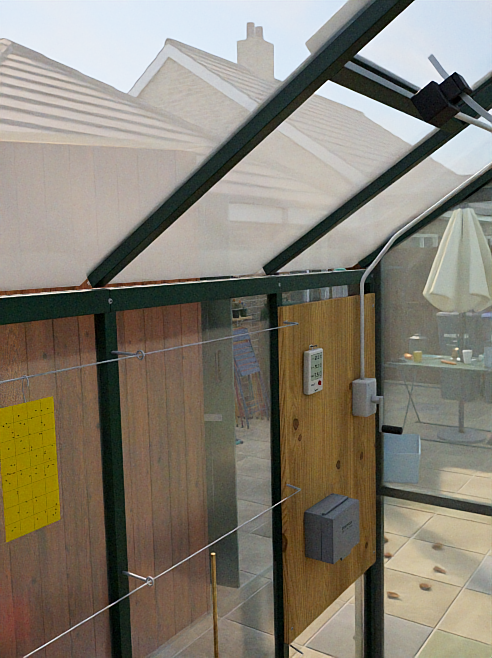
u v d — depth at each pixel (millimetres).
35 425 1065
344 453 2137
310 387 1886
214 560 1240
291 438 1852
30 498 1063
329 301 2006
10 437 1027
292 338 1833
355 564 2245
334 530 1888
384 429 2136
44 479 1084
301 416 1894
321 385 1940
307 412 1922
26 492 1056
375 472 2352
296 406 1868
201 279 3536
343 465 2135
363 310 2145
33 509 1069
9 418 1024
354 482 2210
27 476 1057
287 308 1804
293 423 1858
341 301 2073
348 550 1971
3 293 2340
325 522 1893
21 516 1050
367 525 2314
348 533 1966
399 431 2109
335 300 2039
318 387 1926
